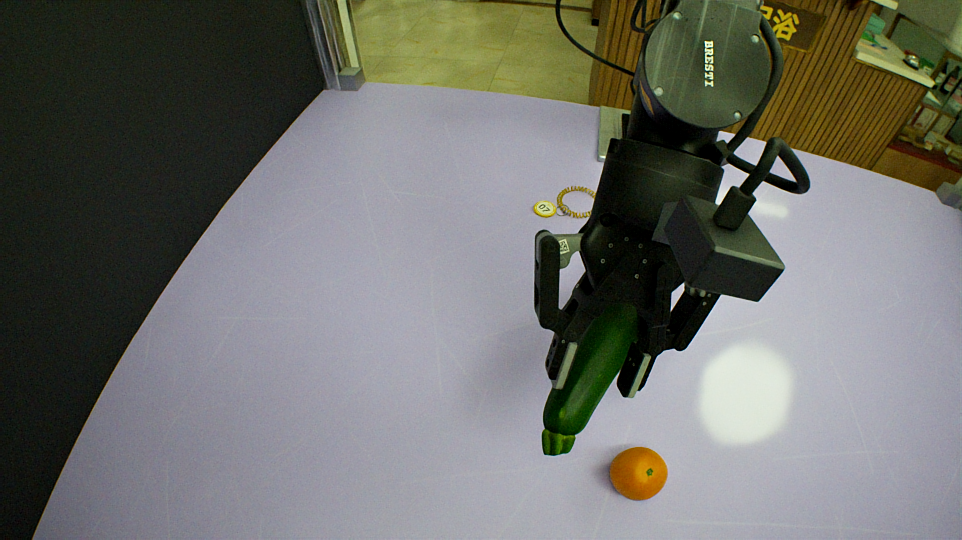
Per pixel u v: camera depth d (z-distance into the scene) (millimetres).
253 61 554
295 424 372
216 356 413
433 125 679
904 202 591
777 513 309
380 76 2437
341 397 392
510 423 380
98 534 272
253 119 590
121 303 398
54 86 268
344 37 1437
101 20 297
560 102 728
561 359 269
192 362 406
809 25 1207
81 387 341
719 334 436
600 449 362
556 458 358
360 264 497
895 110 1319
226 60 499
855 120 1429
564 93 2295
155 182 428
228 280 479
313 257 504
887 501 295
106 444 334
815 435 353
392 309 459
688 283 161
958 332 414
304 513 319
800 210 566
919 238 534
